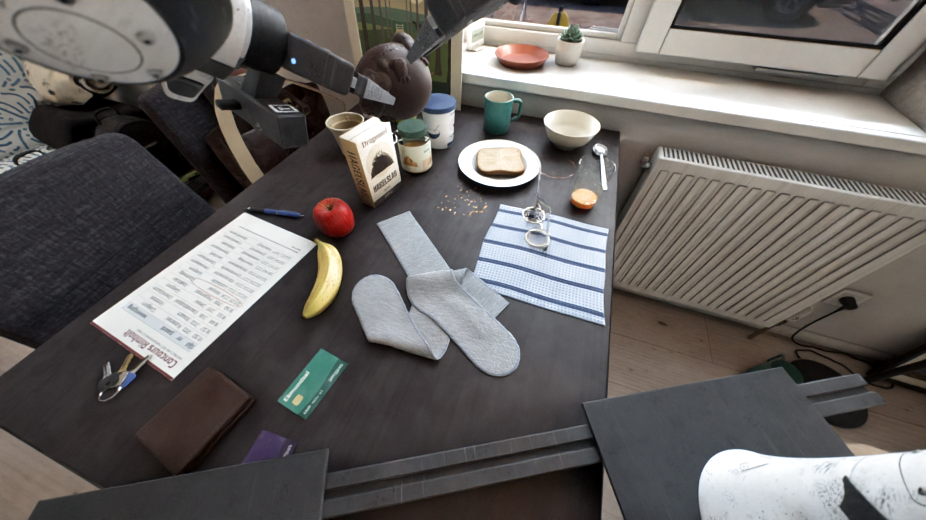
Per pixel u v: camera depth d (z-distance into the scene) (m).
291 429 0.392
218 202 1.786
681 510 0.309
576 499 0.350
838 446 0.347
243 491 0.315
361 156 0.562
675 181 0.856
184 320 0.487
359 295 0.518
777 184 0.777
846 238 0.818
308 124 0.990
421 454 0.376
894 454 0.208
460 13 0.239
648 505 0.311
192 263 0.561
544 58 0.946
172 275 0.543
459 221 0.642
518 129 0.893
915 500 0.177
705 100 0.801
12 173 0.523
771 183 0.780
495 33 1.039
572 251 0.591
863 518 0.194
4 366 1.166
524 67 0.908
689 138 0.857
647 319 1.329
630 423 0.359
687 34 0.846
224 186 0.928
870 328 1.121
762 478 0.273
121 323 0.482
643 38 0.884
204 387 0.405
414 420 0.400
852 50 0.765
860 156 0.758
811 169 0.813
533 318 0.498
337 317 0.495
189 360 0.446
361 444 0.382
